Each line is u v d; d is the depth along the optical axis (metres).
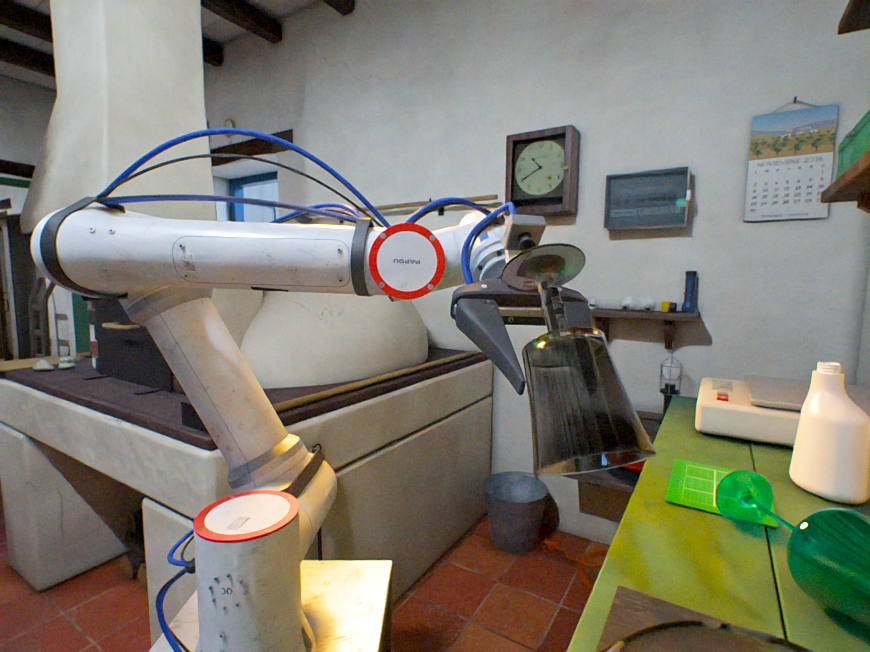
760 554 0.521
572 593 1.741
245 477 0.622
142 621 1.575
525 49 2.069
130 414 1.200
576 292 0.475
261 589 0.499
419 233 0.458
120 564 1.886
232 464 0.639
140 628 1.544
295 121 2.882
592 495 2.084
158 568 1.170
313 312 1.583
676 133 1.784
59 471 1.728
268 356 1.491
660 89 1.799
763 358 1.697
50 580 1.726
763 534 0.563
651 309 1.794
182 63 1.452
